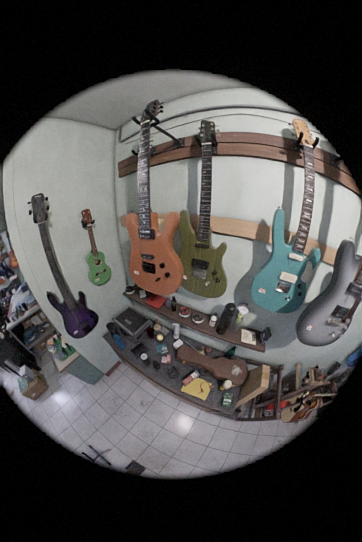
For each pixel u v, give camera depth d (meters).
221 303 0.801
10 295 1.324
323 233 0.291
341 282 0.150
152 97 0.238
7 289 1.284
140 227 0.472
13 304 0.958
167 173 0.592
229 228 0.559
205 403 0.592
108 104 0.219
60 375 1.012
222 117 0.271
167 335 1.204
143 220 0.448
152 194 0.708
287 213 0.379
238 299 0.718
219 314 0.850
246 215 0.500
